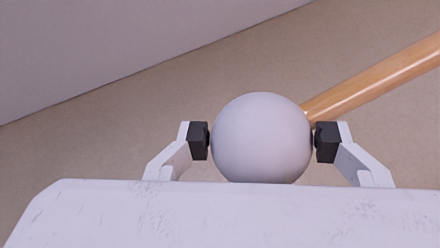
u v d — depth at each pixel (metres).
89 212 0.119
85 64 0.578
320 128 0.152
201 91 0.588
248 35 0.624
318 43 0.580
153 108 0.593
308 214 0.109
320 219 0.107
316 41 0.583
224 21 0.595
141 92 0.617
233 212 0.112
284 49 0.590
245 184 0.122
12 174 0.593
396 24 0.563
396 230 0.102
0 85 0.559
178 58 0.636
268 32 0.616
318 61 0.563
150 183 0.126
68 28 0.499
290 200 0.114
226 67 0.600
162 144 0.554
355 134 0.490
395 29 0.559
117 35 0.542
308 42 0.586
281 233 0.105
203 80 0.598
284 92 0.549
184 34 0.590
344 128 0.149
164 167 0.140
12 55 0.511
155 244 0.107
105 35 0.534
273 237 0.104
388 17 0.573
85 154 0.579
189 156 0.161
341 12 0.600
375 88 0.162
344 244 0.101
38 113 0.648
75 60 0.561
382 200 0.110
